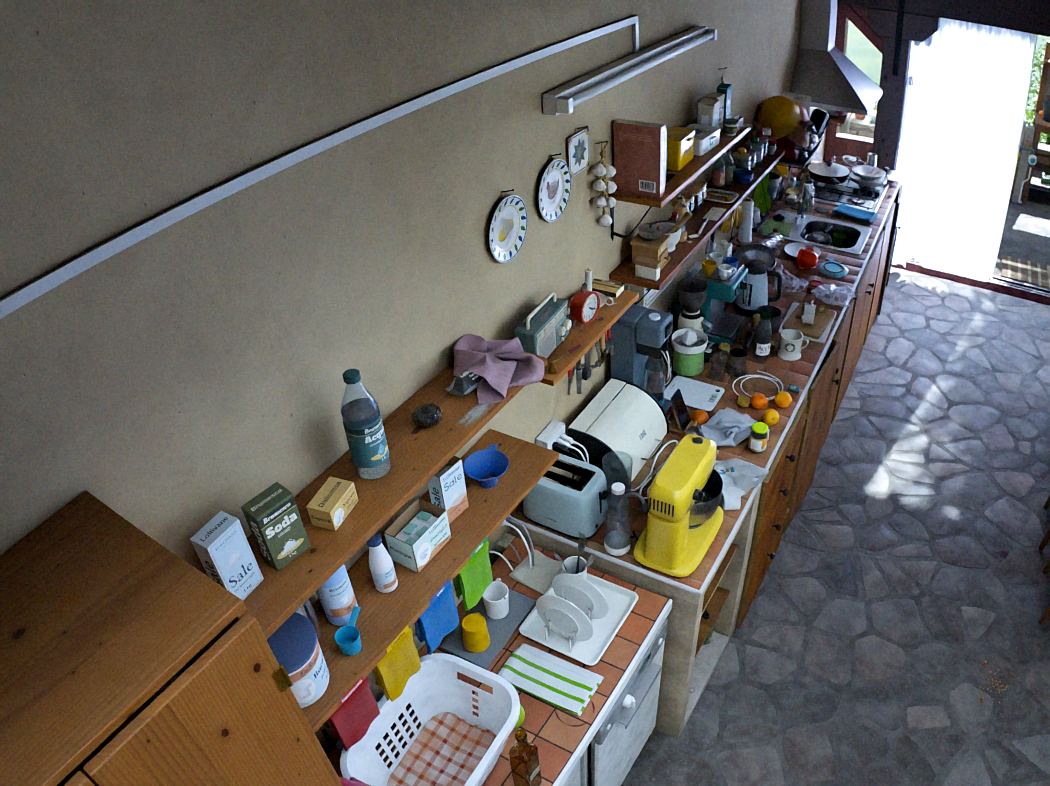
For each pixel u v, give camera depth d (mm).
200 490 1410
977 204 5099
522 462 2173
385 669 1727
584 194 2449
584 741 1915
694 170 2725
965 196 5101
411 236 1768
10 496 1059
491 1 1773
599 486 2418
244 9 1203
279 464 1584
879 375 4608
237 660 965
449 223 1880
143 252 1178
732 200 3231
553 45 2037
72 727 806
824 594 3280
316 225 1502
